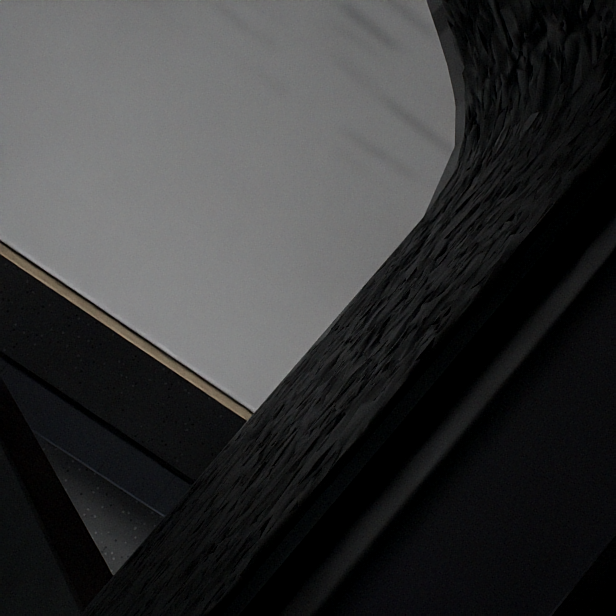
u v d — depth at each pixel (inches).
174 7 18.19
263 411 6.22
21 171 17.97
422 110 19.33
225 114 18.59
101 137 18.19
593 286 3.54
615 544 3.78
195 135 18.52
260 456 5.33
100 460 47.31
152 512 56.75
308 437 4.76
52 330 54.51
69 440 46.92
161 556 5.53
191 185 18.61
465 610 3.38
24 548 26.73
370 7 18.91
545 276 3.93
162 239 18.61
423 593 3.37
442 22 6.84
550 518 3.43
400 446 3.83
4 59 17.71
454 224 5.63
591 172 4.20
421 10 19.11
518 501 3.43
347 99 19.01
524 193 4.81
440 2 6.78
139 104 18.26
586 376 3.48
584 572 3.48
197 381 19.04
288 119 18.83
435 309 4.53
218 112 18.56
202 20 18.31
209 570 4.43
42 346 54.50
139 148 18.34
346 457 4.02
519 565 3.41
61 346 54.71
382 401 4.19
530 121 5.67
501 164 5.72
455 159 6.75
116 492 56.21
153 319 18.74
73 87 17.99
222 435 57.07
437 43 19.24
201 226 18.73
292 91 18.79
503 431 3.44
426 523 3.39
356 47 18.94
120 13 18.01
